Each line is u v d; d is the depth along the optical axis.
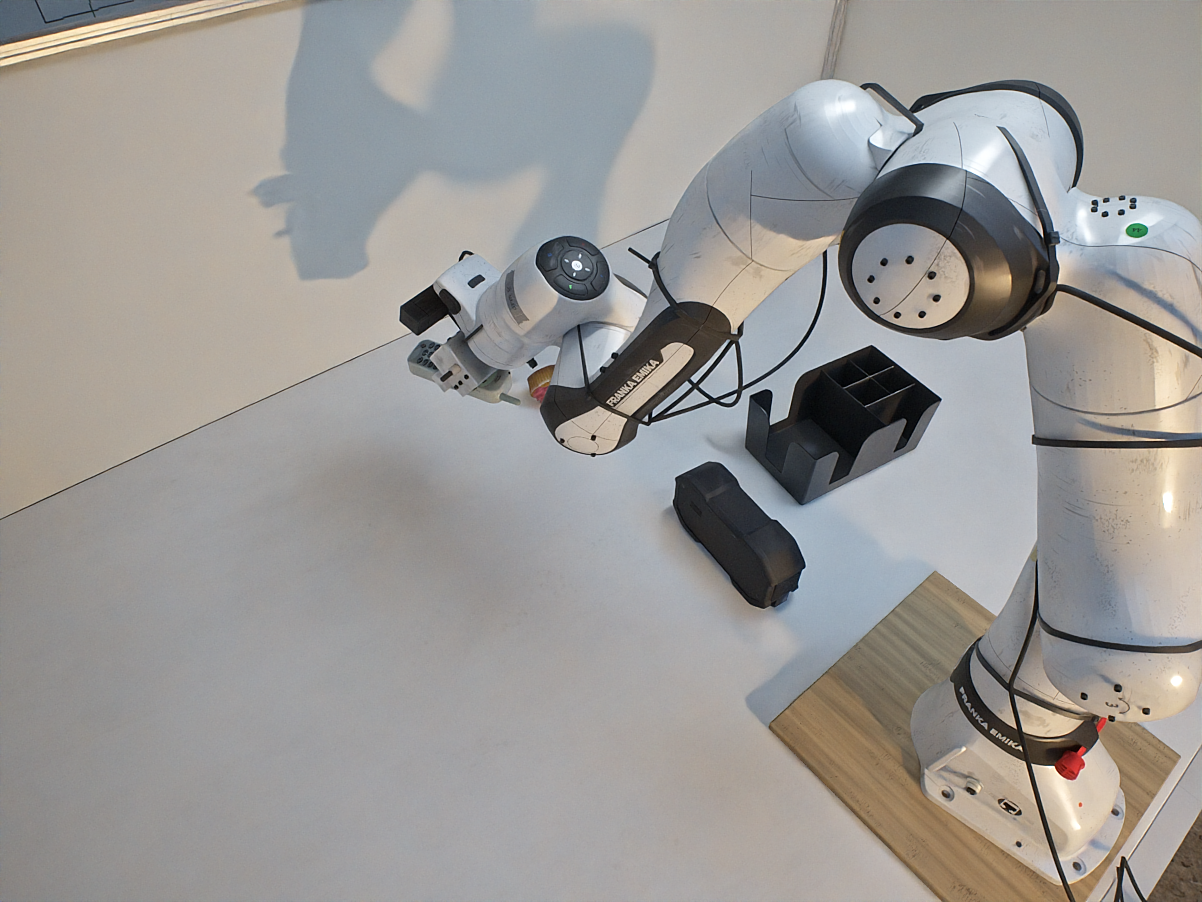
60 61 0.809
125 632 0.928
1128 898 0.722
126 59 0.849
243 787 0.798
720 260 0.566
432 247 1.275
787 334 1.346
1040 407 0.499
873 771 0.798
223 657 0.905
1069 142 0.464
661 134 1.470
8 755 0.818
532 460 1.133
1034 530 1.039
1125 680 0.490
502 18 1.120
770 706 0.863
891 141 0.476
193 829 0.767
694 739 0.837
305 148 1.042
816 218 0.509
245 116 0.968
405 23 1.032
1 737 0.832
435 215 1.243
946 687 0.785
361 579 0.985
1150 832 0.765
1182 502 0.474
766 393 1.091
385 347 1.321
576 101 1.295
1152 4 1.166
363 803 0.788
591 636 0.927
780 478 1.087
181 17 0.844
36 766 0.810
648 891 0.730
